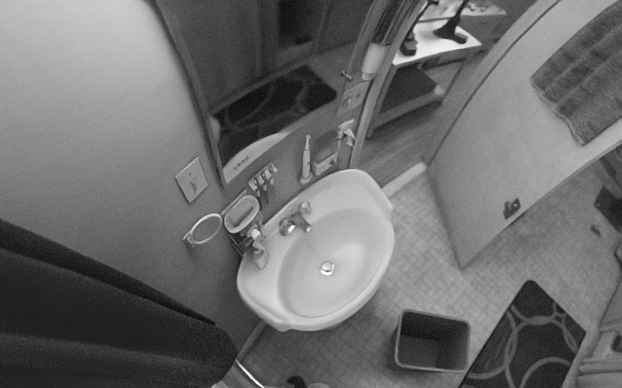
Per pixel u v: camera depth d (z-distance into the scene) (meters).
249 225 0.497
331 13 0.176
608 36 0.709
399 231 1.813
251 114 0.241
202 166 0.209
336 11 0.181
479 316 2.178
